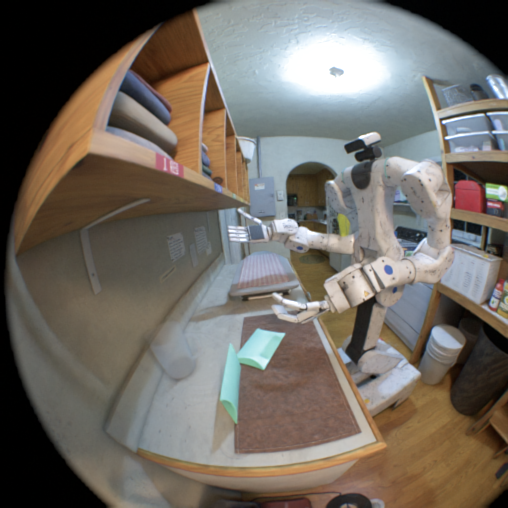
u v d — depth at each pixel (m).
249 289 0.735
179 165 0.153
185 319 0.637
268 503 0.420
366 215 0.629
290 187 5.292
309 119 1.592
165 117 0.134
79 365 0.128
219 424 0.290
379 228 0.609
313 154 2.286
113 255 0.282
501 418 0.382
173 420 0.272
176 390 0.357
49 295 0.083
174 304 0.596
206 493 0.281
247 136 1.952
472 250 0.889
